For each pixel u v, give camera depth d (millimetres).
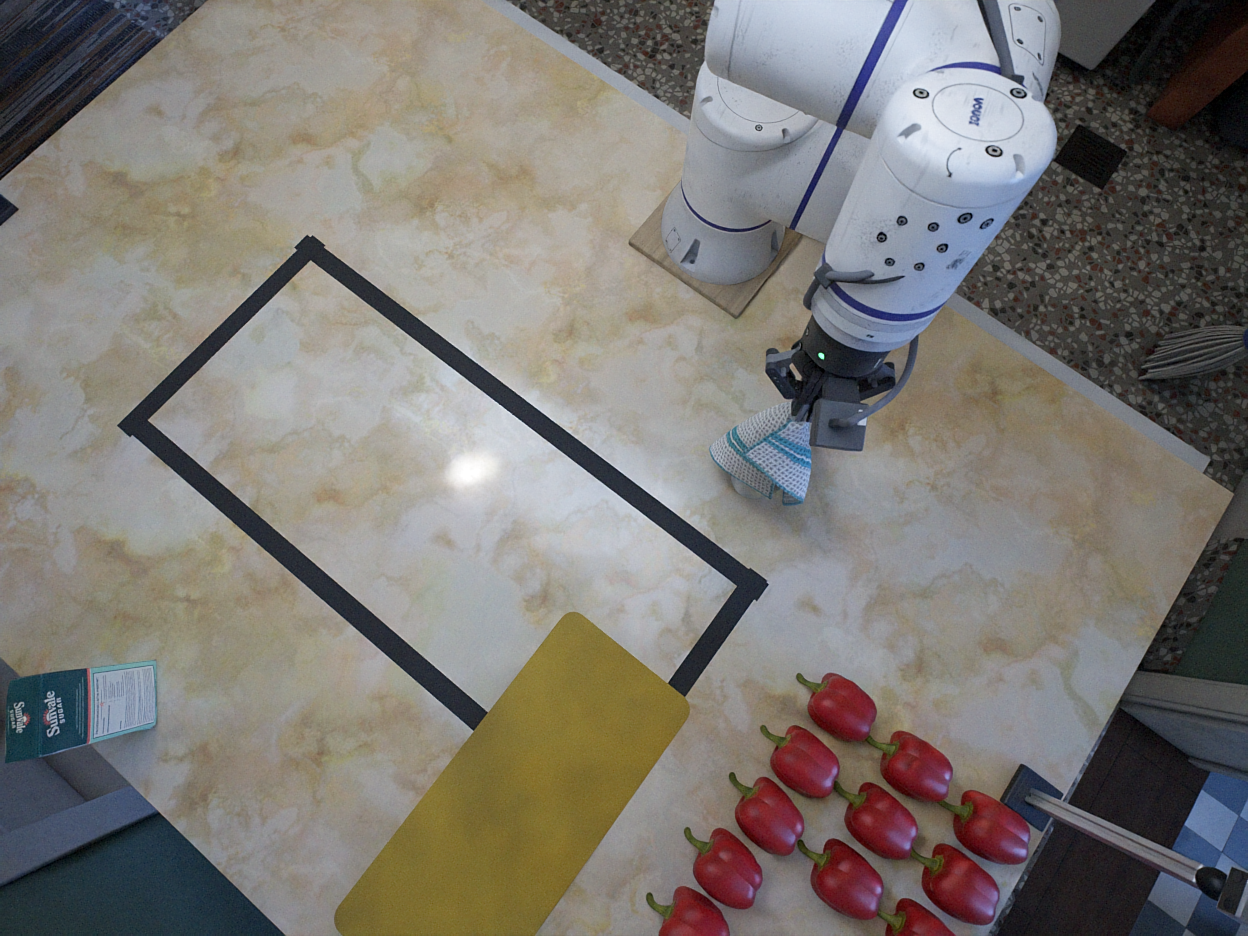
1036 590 873
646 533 888
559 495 900
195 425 921
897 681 845
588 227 998
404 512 894
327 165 1022
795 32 422
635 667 844
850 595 870
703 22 1959
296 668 845
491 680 843
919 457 915
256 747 823
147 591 867
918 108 348
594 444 917
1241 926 1404
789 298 972
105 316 960
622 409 930
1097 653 854
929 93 354
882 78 420
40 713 667
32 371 939
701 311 966
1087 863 1431
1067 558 883
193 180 1014
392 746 824
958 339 958
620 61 1924
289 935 774
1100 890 1419
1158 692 1412
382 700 836
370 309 964
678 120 1048
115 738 824
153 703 823
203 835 799
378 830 801
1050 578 877
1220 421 1671
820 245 993
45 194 1007
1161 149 1861
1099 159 1850
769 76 452
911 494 903
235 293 969
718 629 859
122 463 908
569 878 787
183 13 1958
